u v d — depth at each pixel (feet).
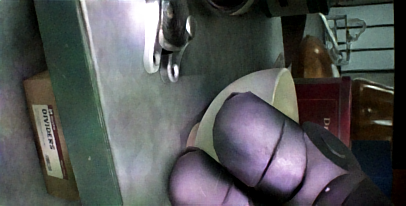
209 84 0.978
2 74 2.125
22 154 2.256
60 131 2.135
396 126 1.793
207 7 0.881
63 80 0.637
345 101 1.047
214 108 0.765
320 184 0.322
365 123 16.232
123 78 0.655
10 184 2.165
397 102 1.755
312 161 0.327
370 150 1.457
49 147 2.254
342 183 0.306
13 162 2.192
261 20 1.439
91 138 0.640
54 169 2.288
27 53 2.295
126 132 0.662
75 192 2.227
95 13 0.590
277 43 1.682
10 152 2.173
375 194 0.291
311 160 0.328
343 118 1.039
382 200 0.285
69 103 0.647
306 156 0.333
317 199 0.321
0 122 2.111
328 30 17.639
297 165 0.332
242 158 0.349
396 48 1.681
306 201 0.333
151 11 0.704
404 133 1.773
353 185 0.303
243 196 0.415
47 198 2.432
